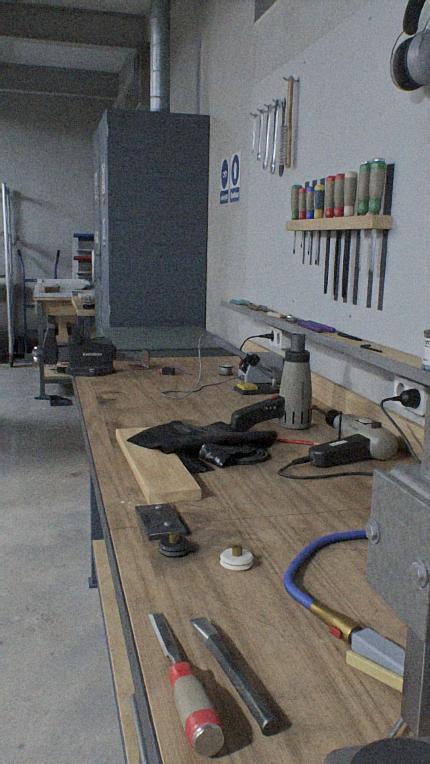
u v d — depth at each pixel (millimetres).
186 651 773
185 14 3812
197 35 3543
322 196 1880
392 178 1561
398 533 466
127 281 3395
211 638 771
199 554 1011
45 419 5180
